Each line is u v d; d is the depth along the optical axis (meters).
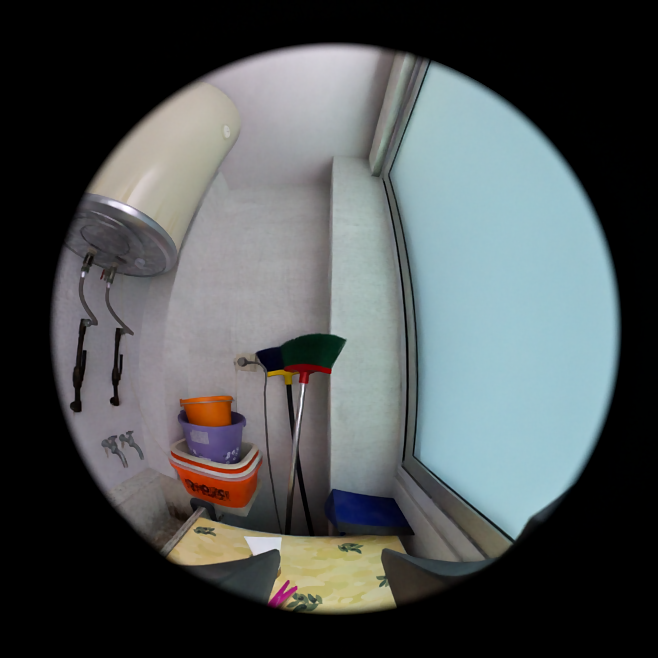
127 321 0.522
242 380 0.811
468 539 0.166
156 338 0.620
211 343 0.828
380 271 0.701
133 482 0.349
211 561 0.177
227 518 0.639
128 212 0.209
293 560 0.237
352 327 0.655
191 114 0.256
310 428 0.797
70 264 0.224
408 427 0.559
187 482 0.444
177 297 0.705
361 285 0.685
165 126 0.212
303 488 0.642
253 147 0.708
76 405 0.227
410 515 0.376
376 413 0.610
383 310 0.674
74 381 0.235
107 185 0.153
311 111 0.532
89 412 0.281
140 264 0.370
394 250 0.704
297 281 0.912
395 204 0.674
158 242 0.329
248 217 0.966
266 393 0.810
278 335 0.861
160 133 0.208
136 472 0.405
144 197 0.234
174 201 0.328
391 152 0.611
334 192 0.763
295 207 0.996
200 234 0.816
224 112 0.357
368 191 0.781
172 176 0.287
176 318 0.707
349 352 0.640
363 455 0.579
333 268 0.689
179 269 0.694
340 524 0.338
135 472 0.400
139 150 0.184
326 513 0.436
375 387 0.625
